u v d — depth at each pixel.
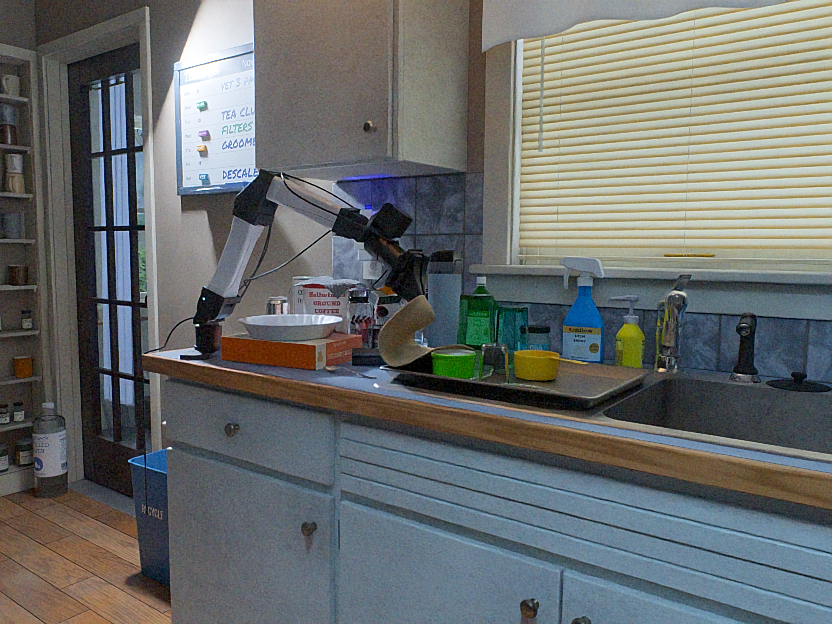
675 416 1.336
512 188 1.703
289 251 2.207
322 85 1.629
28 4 3.082
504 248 1.709
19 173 3.119
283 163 1.730
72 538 2.669
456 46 1.698
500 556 1.065
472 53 1.743
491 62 1.693
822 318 1.304
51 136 3.117
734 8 1.385
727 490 0.873
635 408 1.191
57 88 3.124
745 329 1.269
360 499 1.266
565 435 0.956
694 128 1.450
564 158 1.631
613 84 1.546
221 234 2.411
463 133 1.751
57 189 3.154
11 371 3.227
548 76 1.640
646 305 1.506
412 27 1.546
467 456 1.094
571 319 1.500
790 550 0.816
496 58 1.684
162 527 2.269
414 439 1.157
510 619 1.063
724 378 1.336
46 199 3.139
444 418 1.080
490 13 1.600
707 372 1.423
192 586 1.584
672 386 1.334
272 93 1.736
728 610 0.883
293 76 1.686
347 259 2.044
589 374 1.348
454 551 1.119
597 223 1.595
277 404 1.358
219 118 2.355
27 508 2.970
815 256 1.366
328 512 1.293
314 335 1.472
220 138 2.360
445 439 1.138
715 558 0.873
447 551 1.127
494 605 1.079
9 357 3.216
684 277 1.287
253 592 1.448
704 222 1.452
